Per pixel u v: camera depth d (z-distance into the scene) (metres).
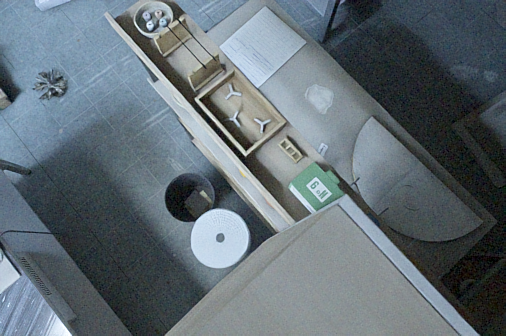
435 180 1.185
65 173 2.017
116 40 2.192
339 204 0.202
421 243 1.158
